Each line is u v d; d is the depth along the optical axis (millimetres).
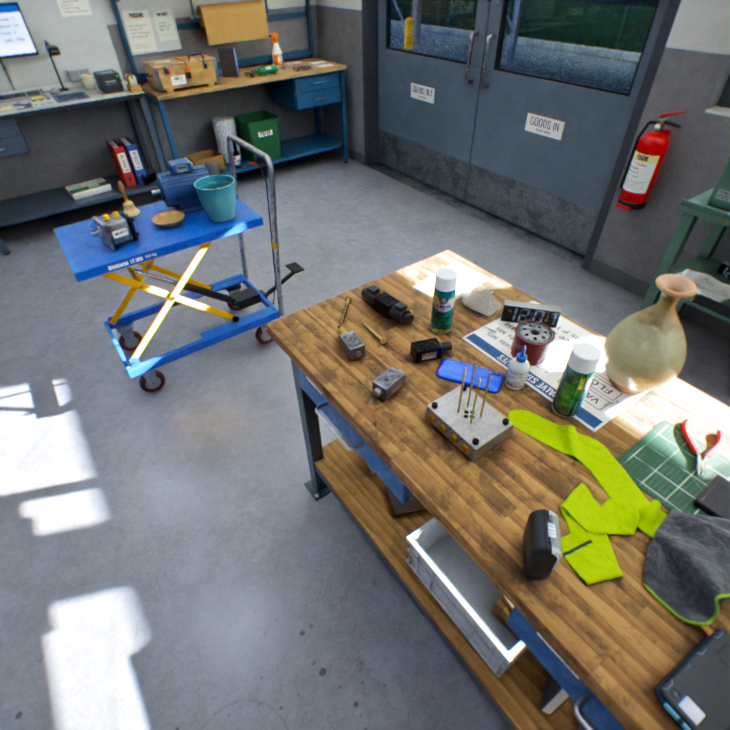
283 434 2192
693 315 2740
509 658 1151
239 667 1487
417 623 1570
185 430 2225
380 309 1425
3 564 1758
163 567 1734
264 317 2539
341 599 1633
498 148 3547
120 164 3828
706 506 912
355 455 1826
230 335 2471
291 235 3695
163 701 1425
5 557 1778
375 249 3492
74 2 3438
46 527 1867
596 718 818
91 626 1588
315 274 3248
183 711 1405
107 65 3745
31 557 1775
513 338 1249
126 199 2219
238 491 1968
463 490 970
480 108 3535
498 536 894
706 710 665
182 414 2302
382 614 1594
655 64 2398
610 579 829
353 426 1148
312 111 4973
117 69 3796
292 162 4938
